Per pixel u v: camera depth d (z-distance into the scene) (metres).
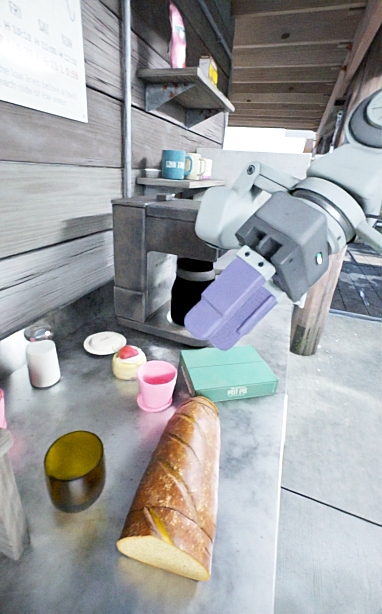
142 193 1.069
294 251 0.205
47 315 0.716
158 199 0.760
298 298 0.279
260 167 0.285
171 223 0.681
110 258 0.955
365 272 4.704
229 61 1.743
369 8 1.266
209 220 0.307
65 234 0.738
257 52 2.262
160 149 1.133
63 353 0.725
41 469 0.447
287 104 3.634
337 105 2.150
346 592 1.022
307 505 1.281
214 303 0.232
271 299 0.269
